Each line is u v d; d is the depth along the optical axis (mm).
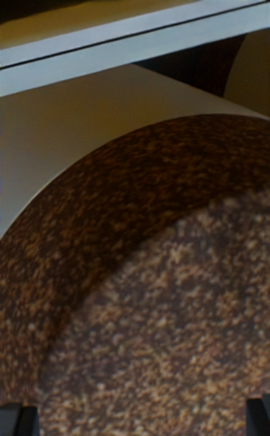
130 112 133
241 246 104
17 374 106
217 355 107
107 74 162
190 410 109
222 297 105
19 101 163
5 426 88
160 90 145
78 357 102
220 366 108
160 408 107
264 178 105
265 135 117
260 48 187
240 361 109
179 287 103
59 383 102
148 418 107
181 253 102
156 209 105
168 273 102
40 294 107
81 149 126
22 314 109
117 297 101
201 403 109
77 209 113
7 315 112
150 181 109
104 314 101
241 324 107
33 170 130
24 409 93
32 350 105
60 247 110
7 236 122
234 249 104
